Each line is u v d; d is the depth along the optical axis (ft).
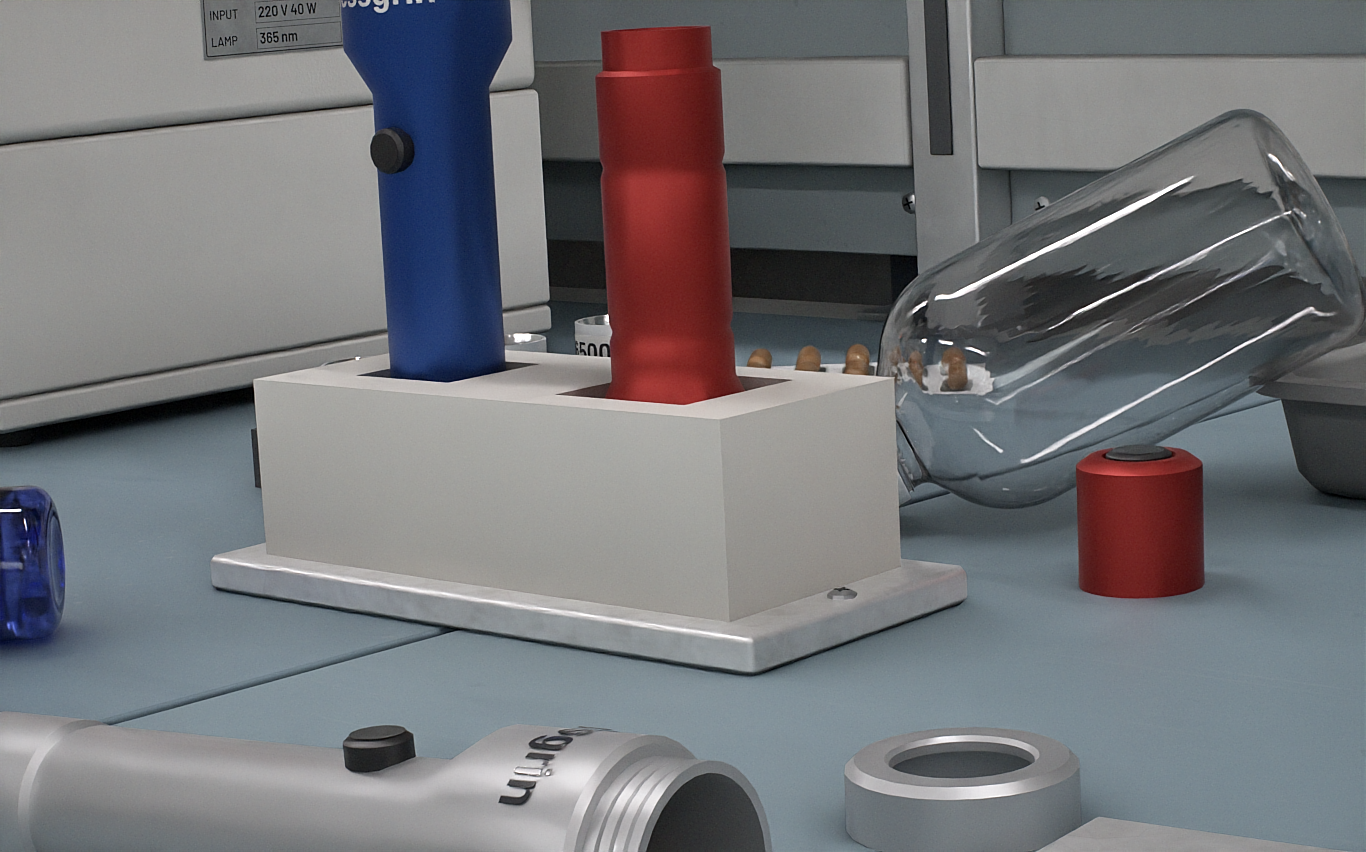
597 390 2.002
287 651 1.947
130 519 2.449
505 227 3.297
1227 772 1.551
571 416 1.914
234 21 2.988
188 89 2.953
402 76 2.033
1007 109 3.329
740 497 1.852
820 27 3.583
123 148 2.899
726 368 1.949
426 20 2.013
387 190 2.068
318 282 3.102
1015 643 1.864
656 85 1.898
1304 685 1.718
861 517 1.950
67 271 2.861
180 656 1.946
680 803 1.272
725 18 3.687
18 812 1.401
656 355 1.930
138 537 2.368
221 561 2.140
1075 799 1.465
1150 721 1.661
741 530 1.855
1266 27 3.149
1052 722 1.672
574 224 3.930
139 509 2.493
